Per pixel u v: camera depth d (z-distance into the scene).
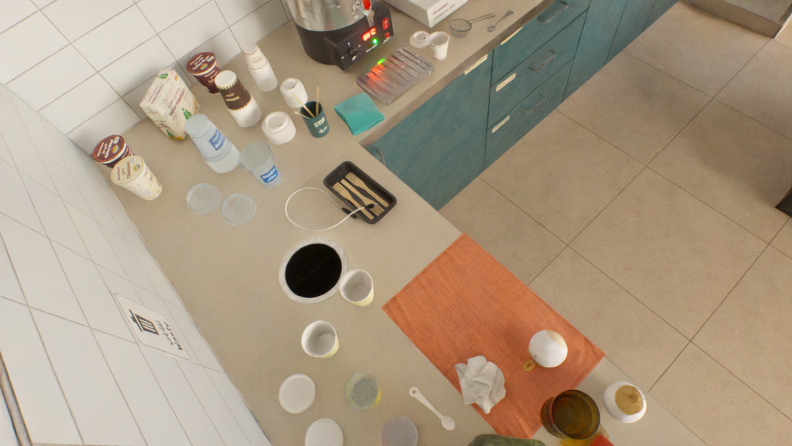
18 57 1.037
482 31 1.331
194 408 0.680
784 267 1.734
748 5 2.297
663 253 1.835
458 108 1.499
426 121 1.414
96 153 1.165
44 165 0.894
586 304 1.781
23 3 0.978
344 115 1.214
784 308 1.662
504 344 0.884
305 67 1.365
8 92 1.040
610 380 0.825
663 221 1.902
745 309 1.682
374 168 1.140
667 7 2.328
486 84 1.524
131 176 1.106
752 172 1.952
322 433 0.847
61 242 0.700
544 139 2.196
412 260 1.002
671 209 1.923
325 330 0.928
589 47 1.942
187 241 1.114
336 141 1.202
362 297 0.971
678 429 0.771
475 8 1.387
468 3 1.403
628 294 1.775
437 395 0.857
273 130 1.183
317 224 1.083
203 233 1.119
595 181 2.043
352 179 1.126
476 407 0.836
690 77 2.255
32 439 0.363
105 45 1.154
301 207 1.114
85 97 1.202
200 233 1.120
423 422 0.837
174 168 1.240
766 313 1.663
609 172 2.055
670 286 1.766
